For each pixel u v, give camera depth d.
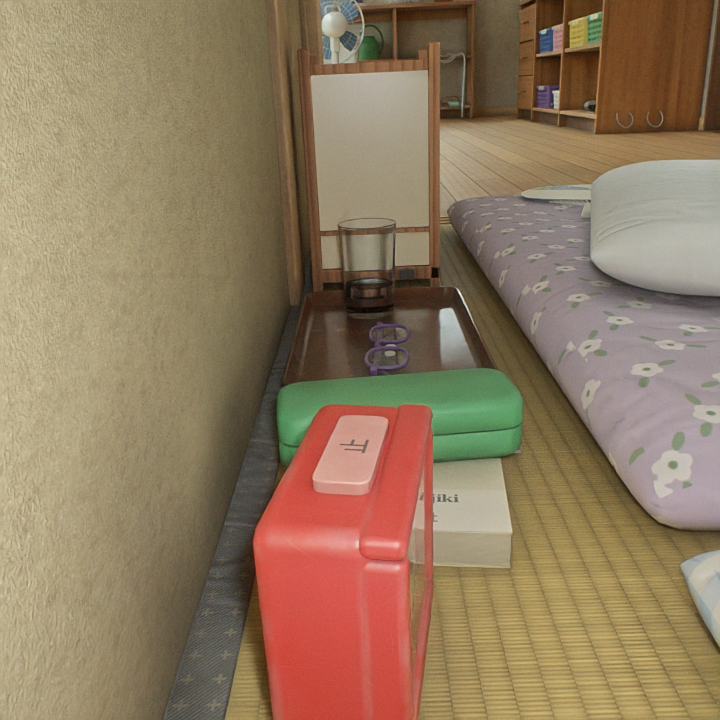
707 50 3.194
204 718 0.308
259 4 0.711
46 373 0.214
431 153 0.880
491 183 1.883
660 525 0.425
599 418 0.468
